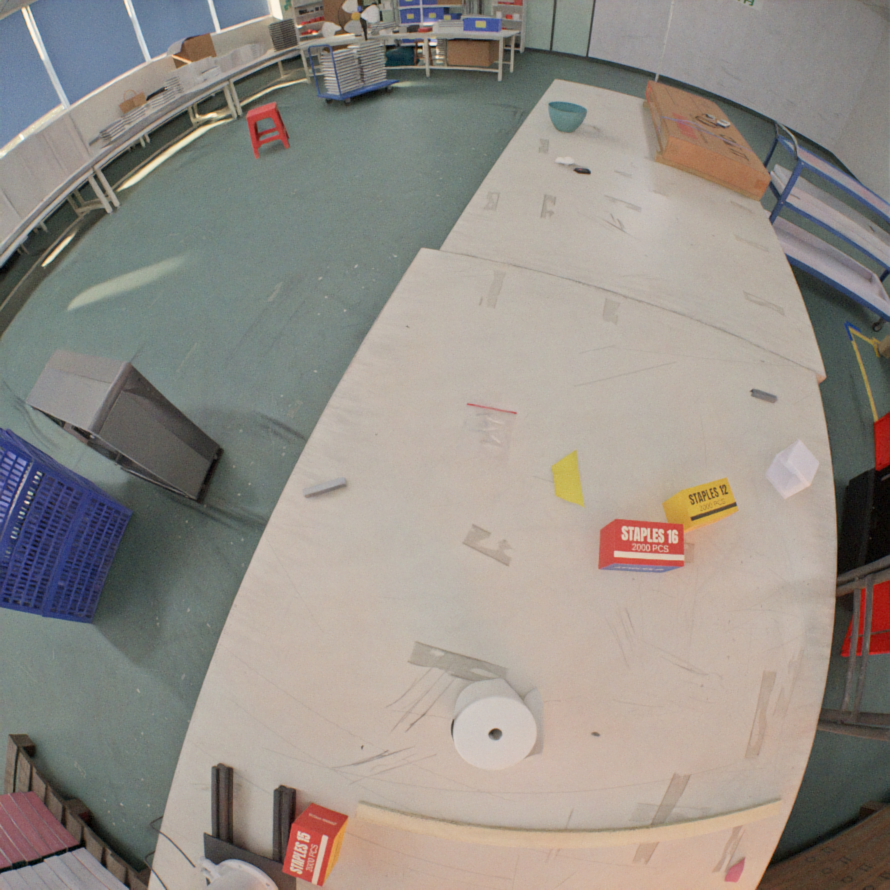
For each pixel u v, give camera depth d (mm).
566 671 521
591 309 863
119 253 2423
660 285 910
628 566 548
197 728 459
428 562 613
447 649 546
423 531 637
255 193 2582
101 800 703
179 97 3099
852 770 651
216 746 447
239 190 2652
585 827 383
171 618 1170
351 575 603
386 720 491
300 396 1625
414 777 444
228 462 1485
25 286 2532
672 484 659
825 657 459
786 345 822
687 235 1035
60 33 1701
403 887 334
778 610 525
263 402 1618
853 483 1263
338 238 2159
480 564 609
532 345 813
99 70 2801
